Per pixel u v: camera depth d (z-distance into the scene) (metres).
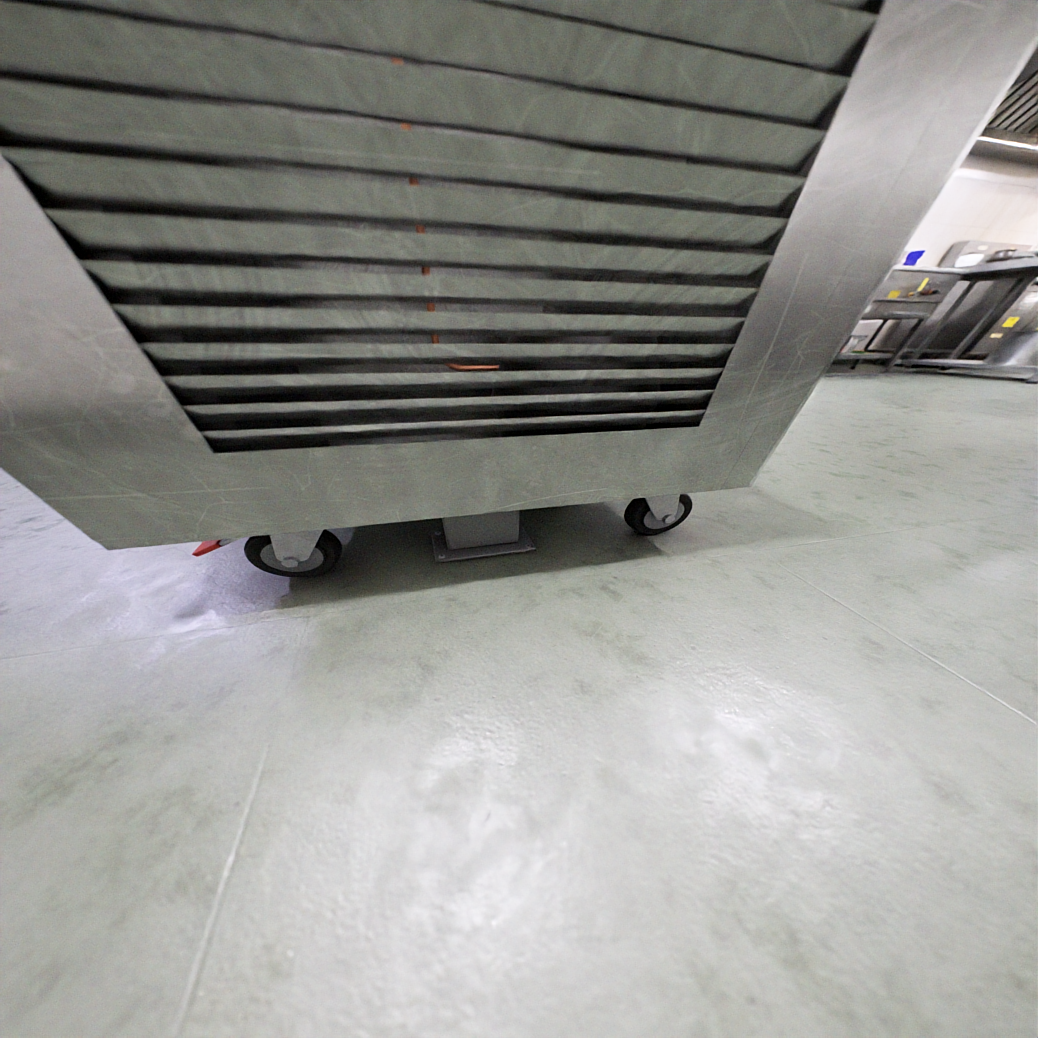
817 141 0.203
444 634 0.357
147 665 0.322
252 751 0.257
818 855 0.208
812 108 0.195
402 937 0.179
